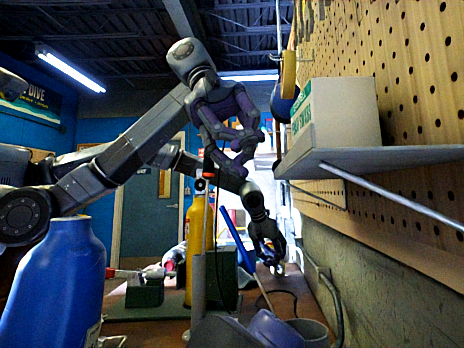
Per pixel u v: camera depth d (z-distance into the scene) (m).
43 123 4.345
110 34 3.449
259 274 1.185
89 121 5.125
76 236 0.348
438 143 0.226
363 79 0.290
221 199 2.870
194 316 0.690
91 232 0.367
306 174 0.335
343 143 0.276
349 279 0.560
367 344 0.488
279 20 1.666
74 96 5.133
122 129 5.071
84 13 3.532
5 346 0.310
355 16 0.397
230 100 0.544
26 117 4.074
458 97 0.203
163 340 0.685
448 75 0.212
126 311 0.834
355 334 0.545
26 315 0.312
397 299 0.368
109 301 0.943
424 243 0.251
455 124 0.206
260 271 1.228
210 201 4.761
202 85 0.531
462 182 0.202
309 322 0.477
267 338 0.370
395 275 0.369
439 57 0.221
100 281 0.352
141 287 0.864
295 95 0.750
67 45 4.396
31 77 4.190
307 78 0.767
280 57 0.786
